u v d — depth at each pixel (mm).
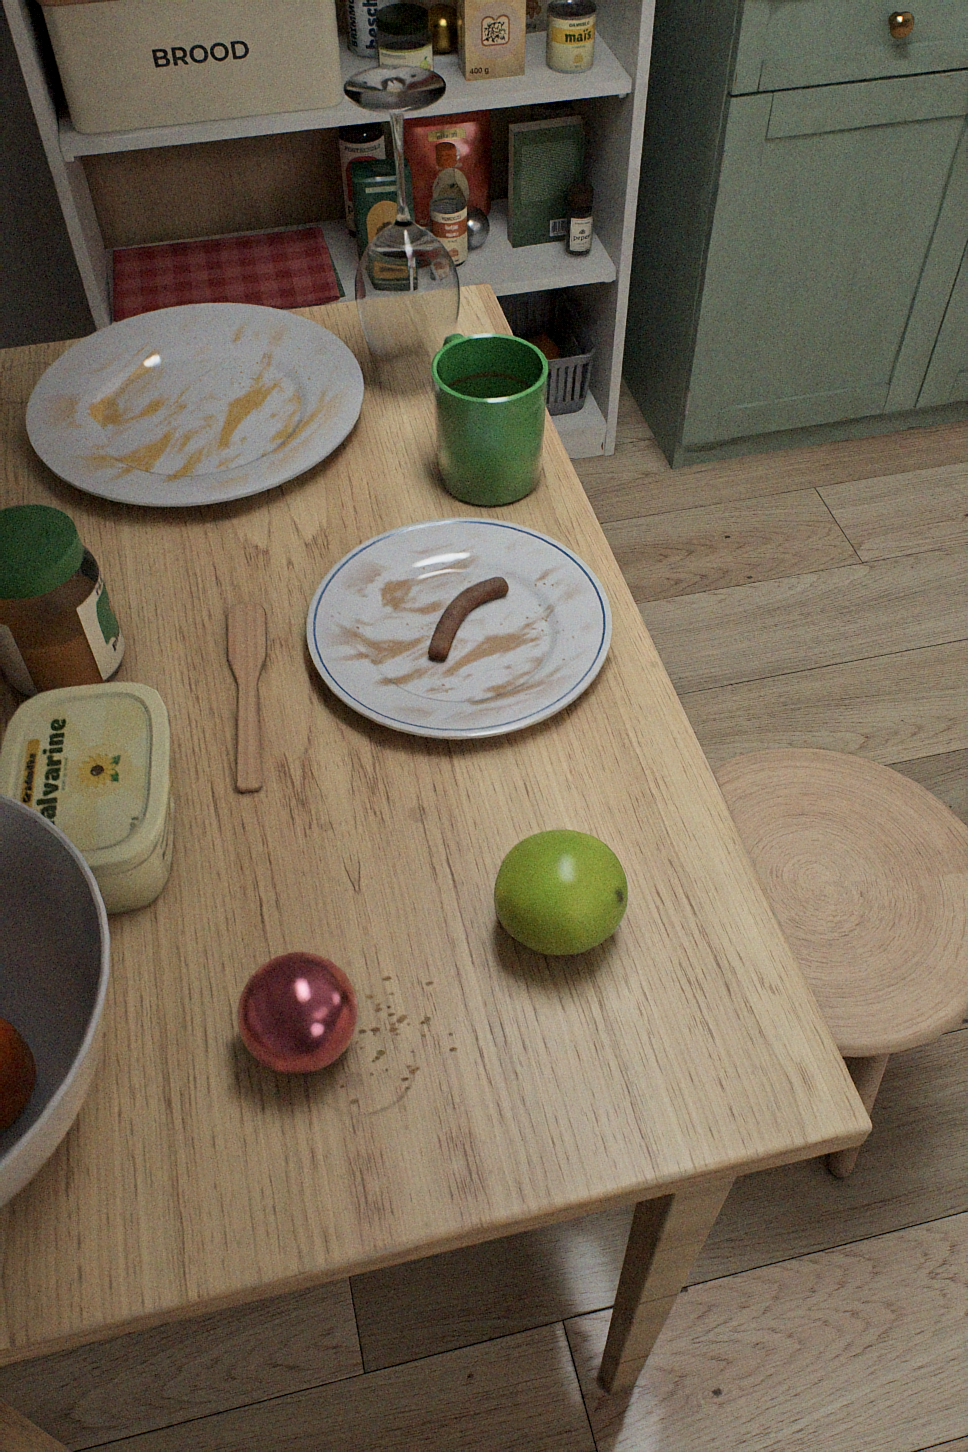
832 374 2008
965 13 1599
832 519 2015
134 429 949
